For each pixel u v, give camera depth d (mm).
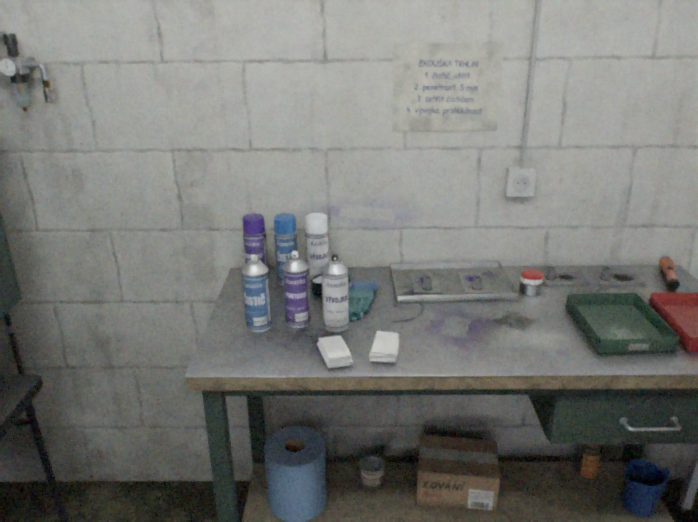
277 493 1952
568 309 1721
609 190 1919
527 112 1808
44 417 2273
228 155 1883
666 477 2013
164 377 2201
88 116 1839
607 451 2318
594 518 1984
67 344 2149
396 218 1960
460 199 1933
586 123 1838
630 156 1877
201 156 1885
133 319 2109
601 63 1771
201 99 1818
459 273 1930
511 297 1782
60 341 2145
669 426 1551
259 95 1812
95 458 2346
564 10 1716
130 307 2091
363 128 1848
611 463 2206
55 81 1800
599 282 1874
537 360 1507
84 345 2151
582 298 1737
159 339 2139
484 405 2240
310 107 1825
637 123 1837
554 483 2122
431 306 1758
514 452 2323
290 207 1947
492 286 1861
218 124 1846
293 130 1852
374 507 2034
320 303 1781
